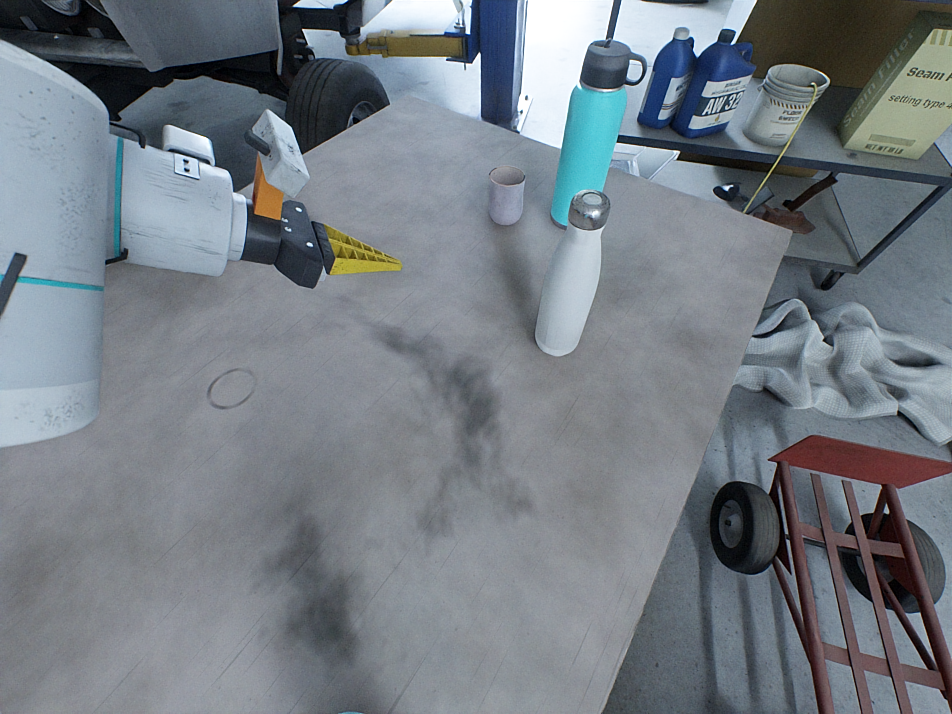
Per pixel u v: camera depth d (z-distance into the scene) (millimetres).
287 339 627
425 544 466
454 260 730
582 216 411
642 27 3573
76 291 229
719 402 573
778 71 1372
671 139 1446
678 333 642
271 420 551
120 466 513
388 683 395
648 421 556
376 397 572
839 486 1311
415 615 427
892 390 1463
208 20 1188
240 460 519
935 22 1165
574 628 422
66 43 1112
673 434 545
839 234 1779
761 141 1427
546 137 2509
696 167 2063
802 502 1281
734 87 1332
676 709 997
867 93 1362
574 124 624
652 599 1128
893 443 1396
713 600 1128
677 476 513
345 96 1495
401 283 697
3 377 205
